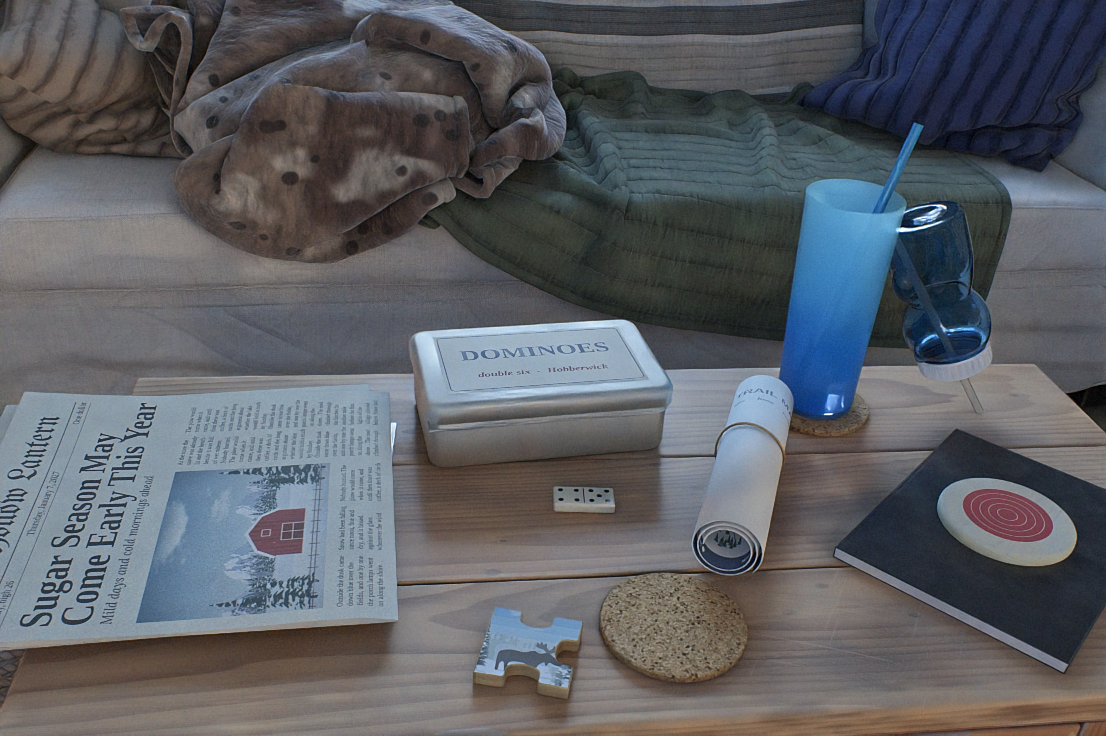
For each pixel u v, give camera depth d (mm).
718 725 658
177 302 1571
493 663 672
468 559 773
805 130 1871
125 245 1498
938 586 760
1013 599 752
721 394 995
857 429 952
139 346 1584
